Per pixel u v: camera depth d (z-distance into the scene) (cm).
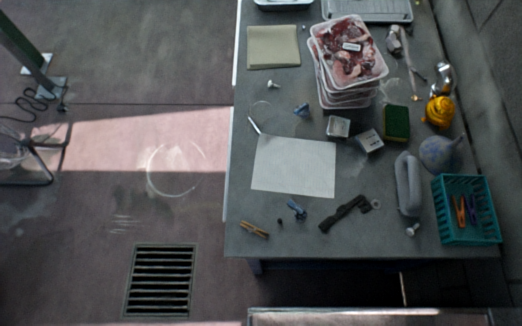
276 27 116.9
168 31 227.0
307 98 105.8
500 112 90.6
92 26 228.4
